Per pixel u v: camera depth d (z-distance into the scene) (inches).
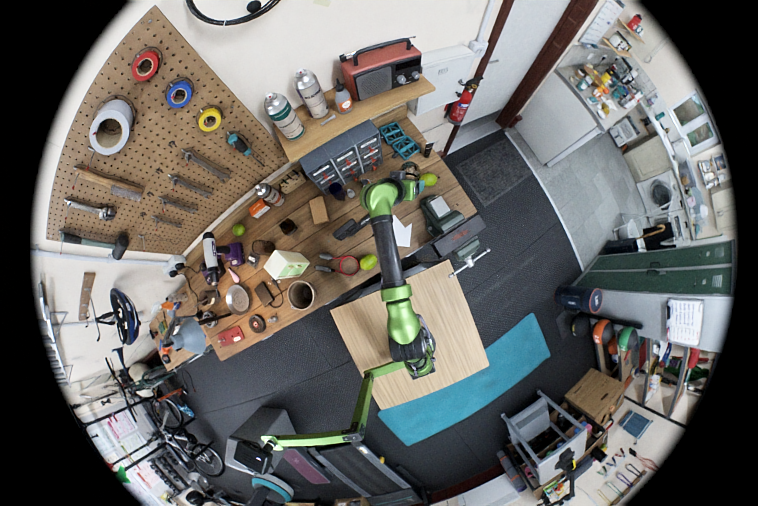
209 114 14.01
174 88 8.80
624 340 31.32
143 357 60.20
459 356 33.88
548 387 61.78
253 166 26.48
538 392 58.75
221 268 34.01
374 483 55.37
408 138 35.22
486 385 63.64
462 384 64.24
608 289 44.56
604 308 47.34
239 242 34.76
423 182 23.44
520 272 67.23
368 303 35.40
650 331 25.86
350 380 66.28
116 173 9.42
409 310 15.87
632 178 67.58
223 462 58.67
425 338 16.55
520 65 38.71
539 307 65.64
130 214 14.57
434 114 41.89
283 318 33.96
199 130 15.26
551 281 66.24
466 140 72.09
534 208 68.98
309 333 68.36
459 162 71.56
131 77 4.53
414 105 31.90
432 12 15.73
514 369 63.65
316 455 57.51
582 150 70.28
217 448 63.12
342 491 59.70
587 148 70.28
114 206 11.42
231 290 34.01
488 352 64.95
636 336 28.46
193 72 9.38
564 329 63.66
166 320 36.92
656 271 27.39
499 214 69.35
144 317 36.32
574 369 61.59
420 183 22.29
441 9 15.41
